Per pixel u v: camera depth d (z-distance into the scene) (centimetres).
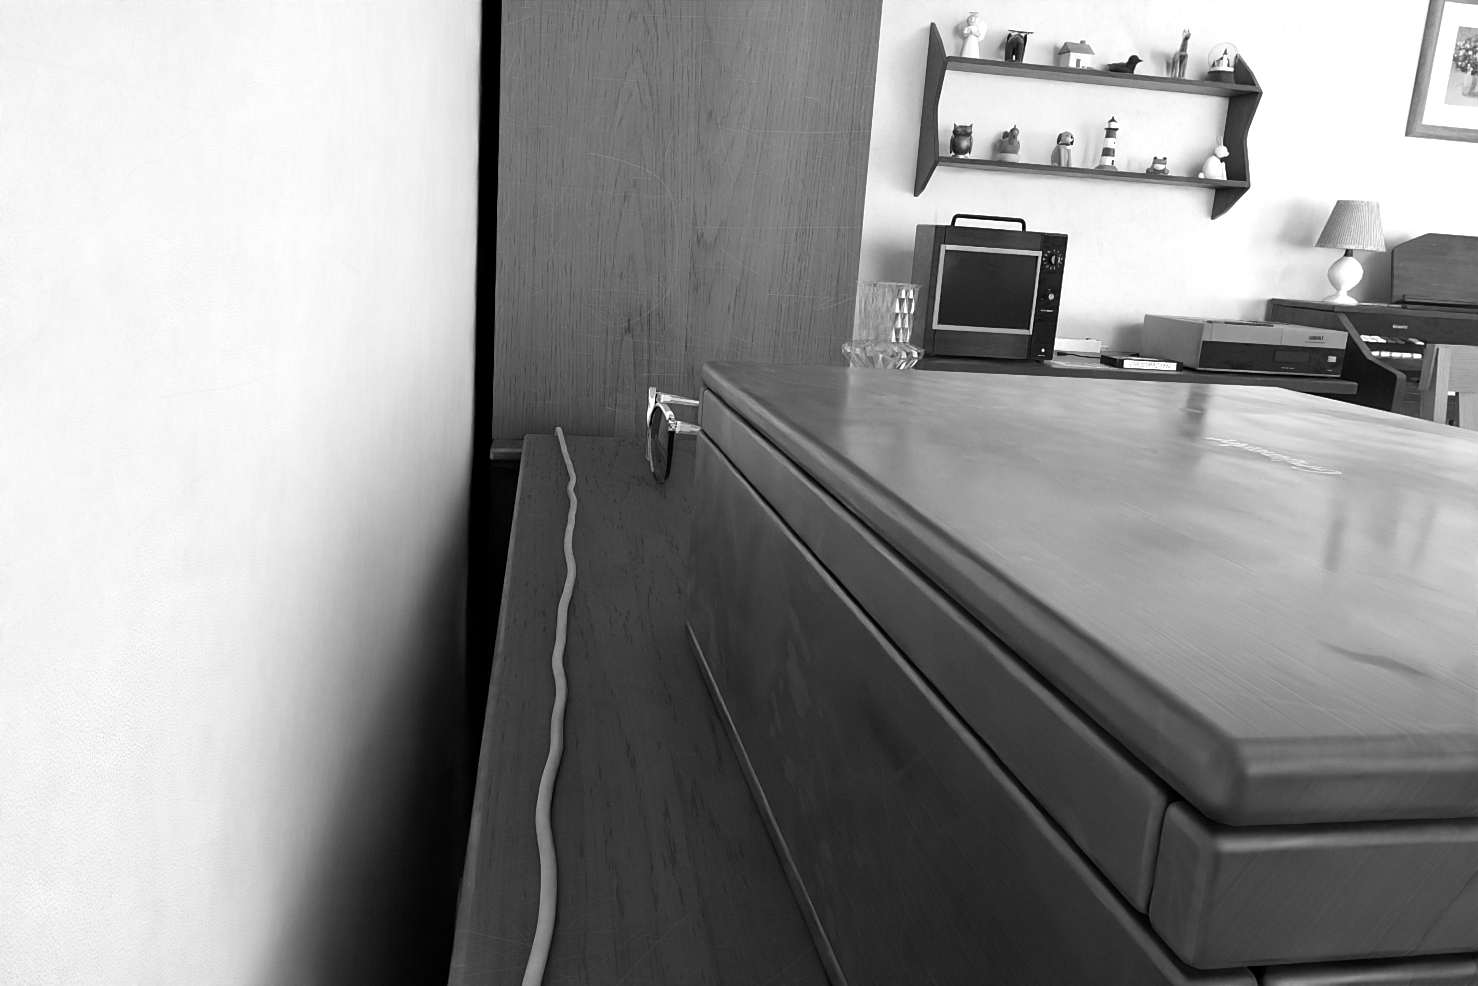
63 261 16.6
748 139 102.6
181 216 21.8
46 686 16.5
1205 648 16.6
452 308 82.1
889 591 24.6
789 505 33.4
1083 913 16.1
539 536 66.5
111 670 19.0
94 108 17.5
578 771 38.4
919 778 22.5
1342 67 354.2
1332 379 314.8
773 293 106.0
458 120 82.0
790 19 100.8
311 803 36.3
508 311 102.7
